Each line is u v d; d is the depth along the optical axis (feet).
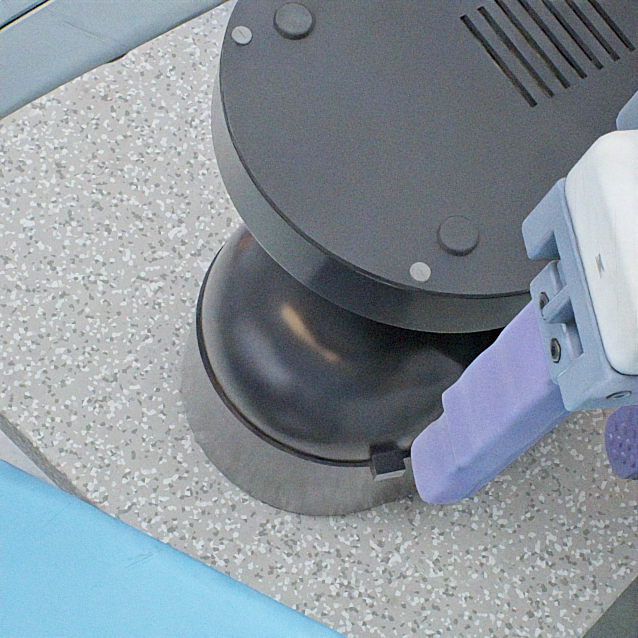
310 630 1.378
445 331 2.010
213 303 2.562
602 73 2.071
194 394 2.726
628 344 0.941
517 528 2.855
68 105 3.046
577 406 1.017
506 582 2.813
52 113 3.034
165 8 0.893
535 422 1.168
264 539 2.777
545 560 2.840
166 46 3.129
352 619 2.746
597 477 2.916
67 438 2.794
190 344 2.711
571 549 2.855
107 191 2.989
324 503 2.739
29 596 1.350
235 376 2.530
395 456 2.567
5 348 2.840
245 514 2.789
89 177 2.994
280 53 2.010
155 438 2.818
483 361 1.192
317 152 1.963
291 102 1.985
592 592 2.830
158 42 3.129
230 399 2.577
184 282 2.941
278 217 1.937
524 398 1.128
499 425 1.175
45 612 1.346
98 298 2.904
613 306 0.951
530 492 2.885
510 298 1.944
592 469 2.920
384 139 1.985
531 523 2.862
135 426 2.821
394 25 2.052
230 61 1.994
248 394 2.526
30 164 2.986
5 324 2.858
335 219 1.931
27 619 1.342
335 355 2.467
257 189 1.943
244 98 1.977
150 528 2.754
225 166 2.018
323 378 2.468
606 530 2.879
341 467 2.580
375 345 2.475
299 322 2.476
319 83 2.002
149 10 0.888
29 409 2.804
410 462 2.638
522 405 1.134
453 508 2.851
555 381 1.073
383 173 1.966
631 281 0.932
